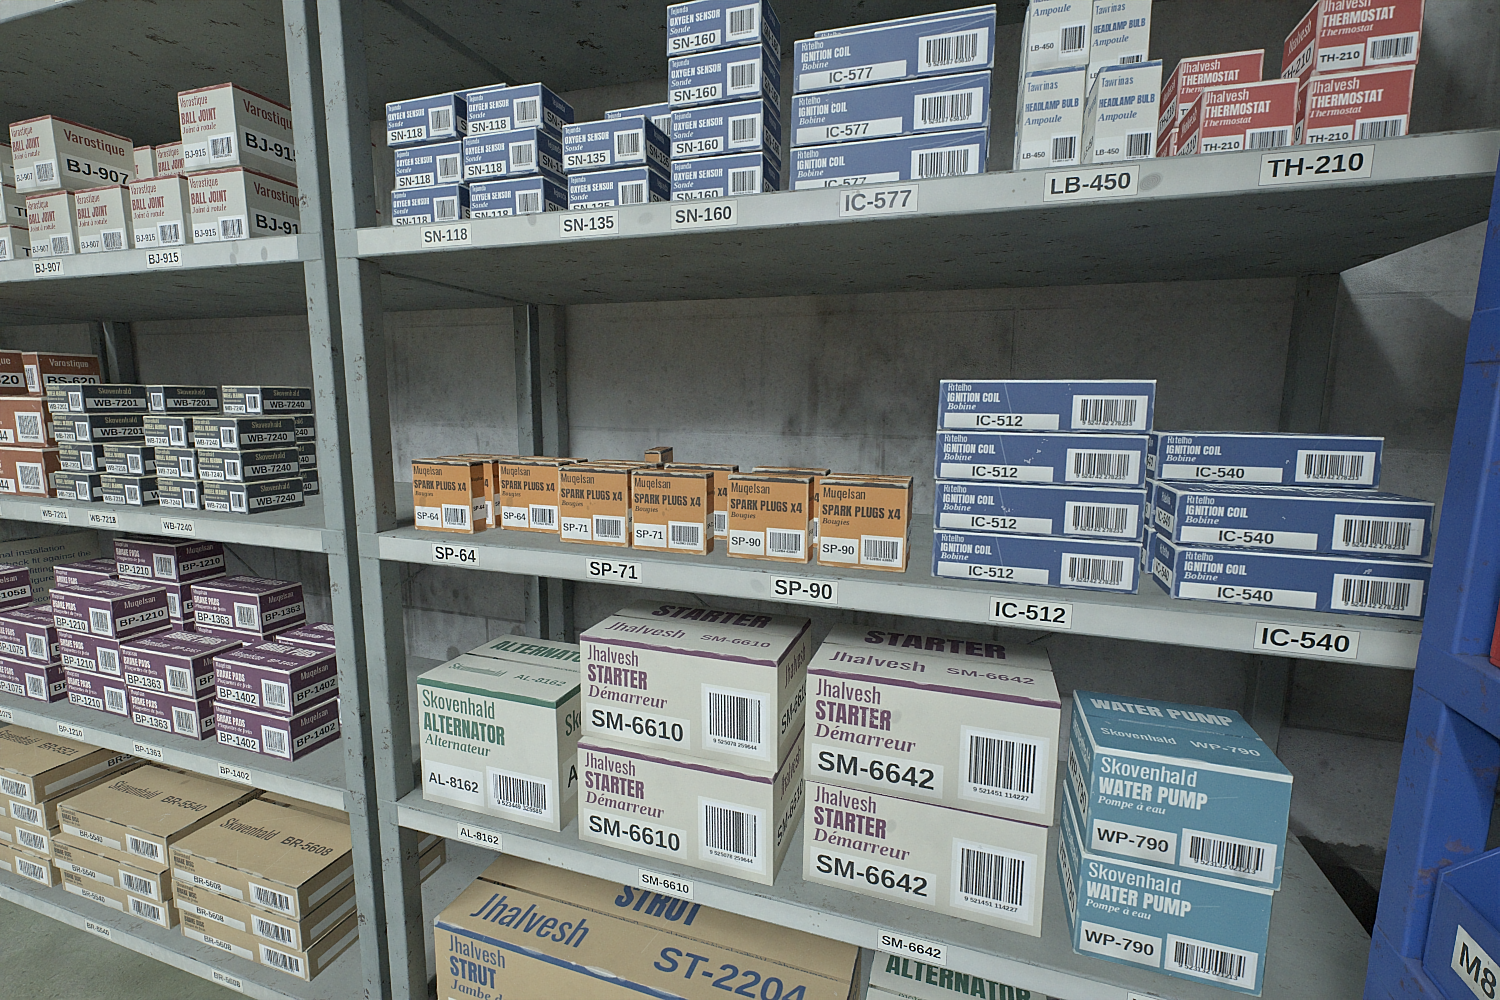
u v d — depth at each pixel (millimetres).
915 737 706
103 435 1099
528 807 877
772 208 655
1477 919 409
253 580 1243
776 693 754
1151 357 962
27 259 1018
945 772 701
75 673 1190
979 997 862
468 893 1025
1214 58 629
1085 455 629
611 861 823
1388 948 478
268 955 1101
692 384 1189
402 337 1375
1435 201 549
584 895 1024
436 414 1374
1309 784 971
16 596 1305
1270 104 550
